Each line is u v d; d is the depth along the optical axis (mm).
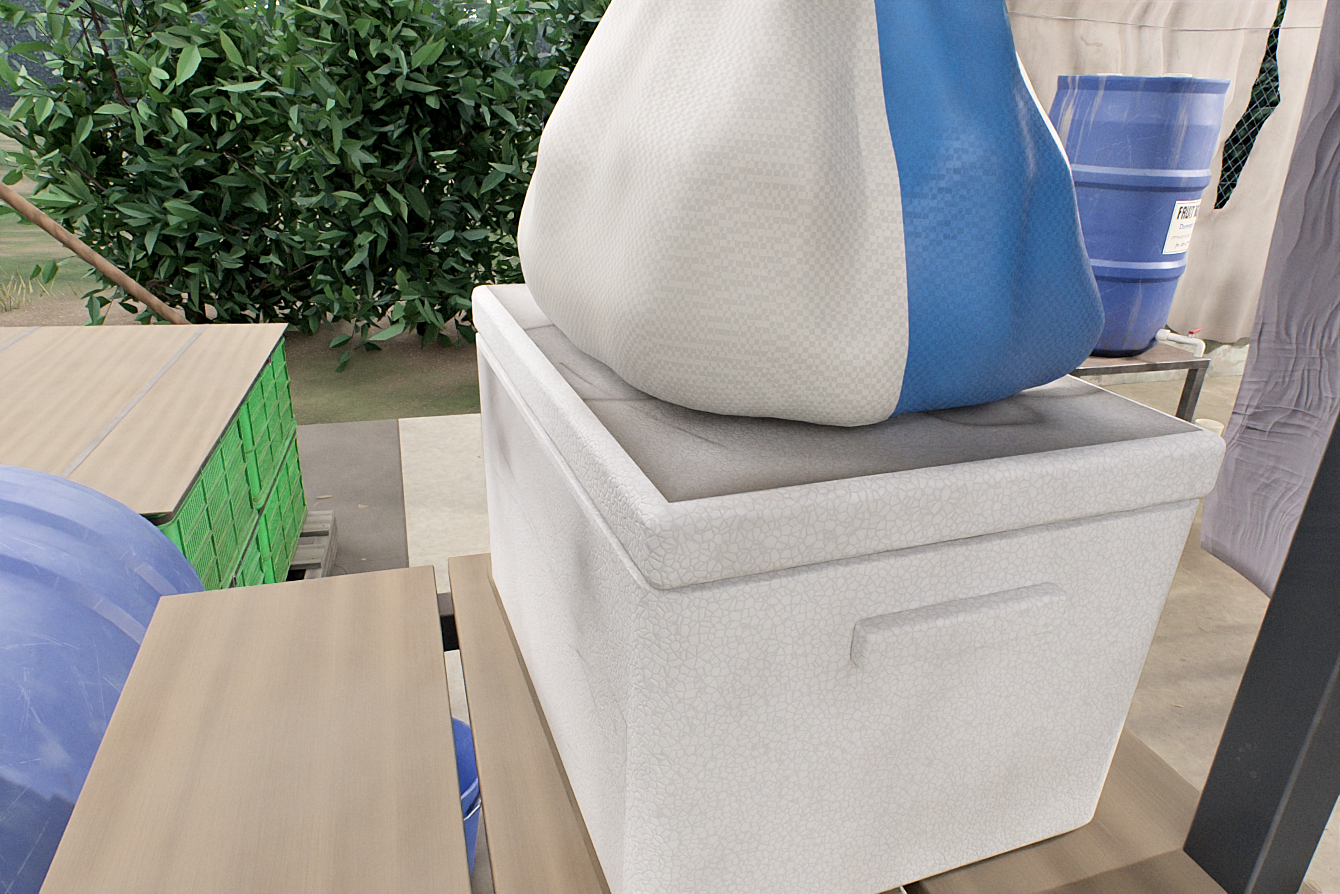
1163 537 434
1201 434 425
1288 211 480
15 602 907
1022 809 485
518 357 519
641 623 351
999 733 450
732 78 352
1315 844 473
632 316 375
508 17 5121
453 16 4487
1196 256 4611
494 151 5140
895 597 382
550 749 561
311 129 4437
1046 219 385
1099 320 421
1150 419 442
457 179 4848
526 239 493
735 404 381
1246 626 2649
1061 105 2630
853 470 368
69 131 4609
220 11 4449
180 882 462
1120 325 2676
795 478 357
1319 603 421
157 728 566
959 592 396
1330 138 460
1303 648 431
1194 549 3086
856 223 358
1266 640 449
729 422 414
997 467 380
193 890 458
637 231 373
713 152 347
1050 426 427
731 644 358
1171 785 556
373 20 4217
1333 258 481
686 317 361
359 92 4528
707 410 398
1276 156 4406
